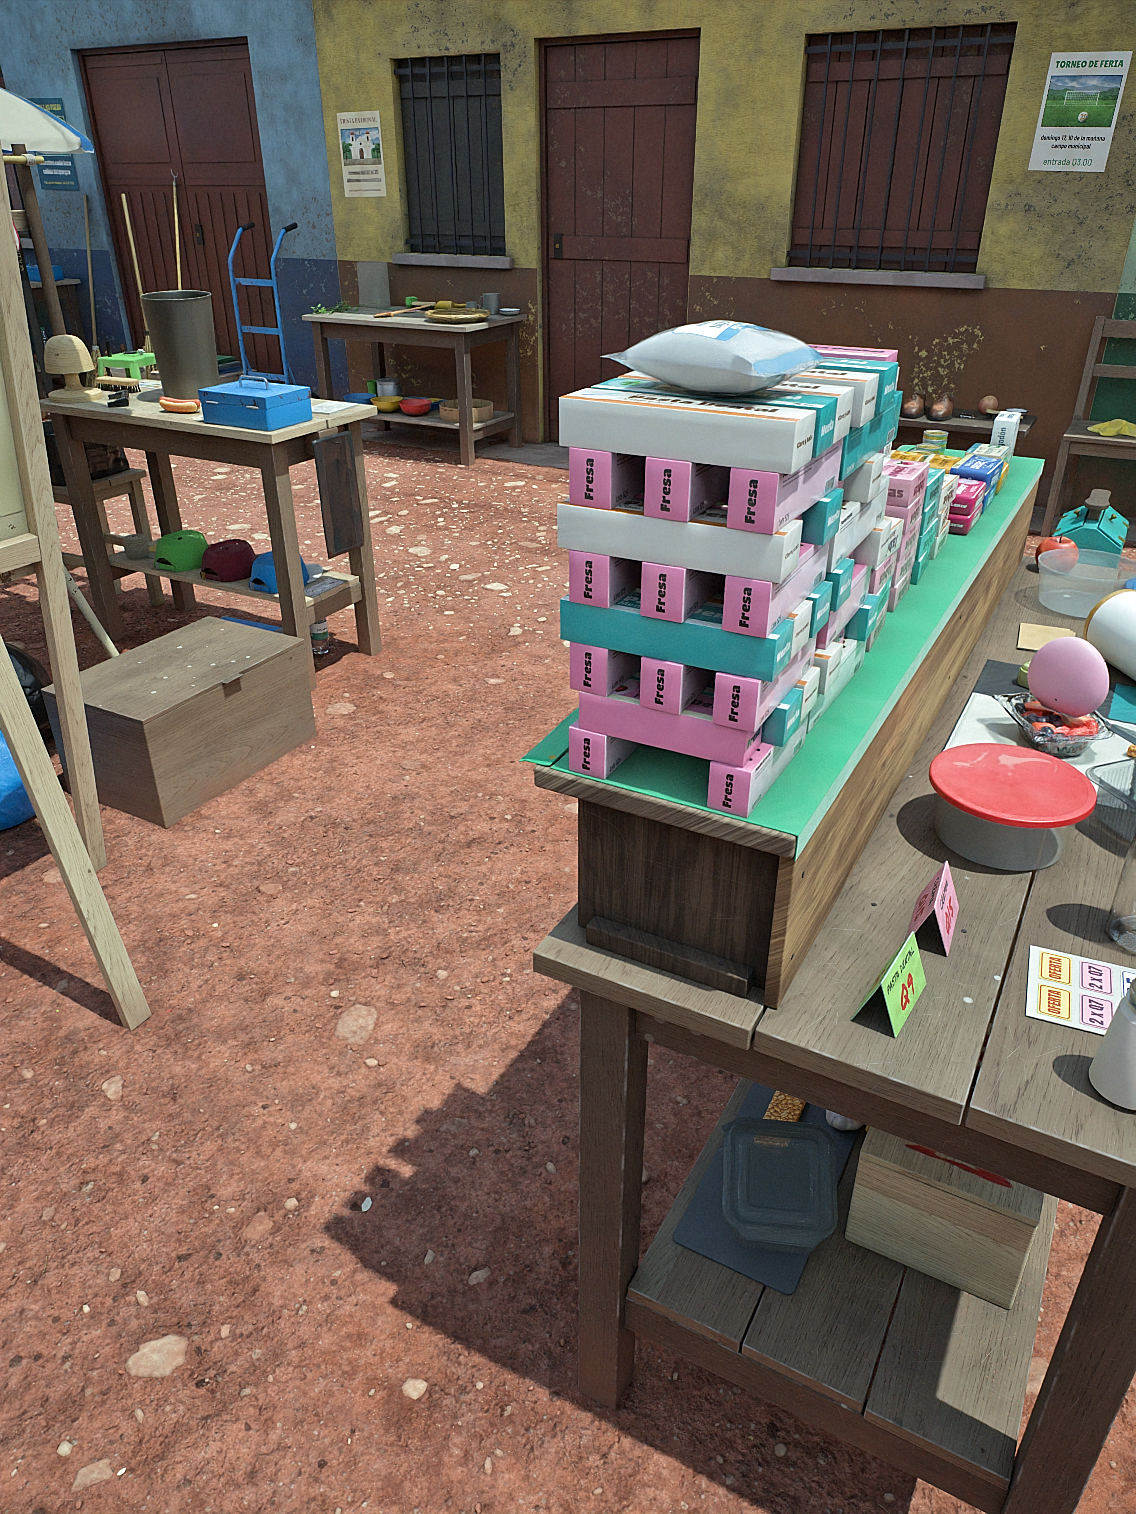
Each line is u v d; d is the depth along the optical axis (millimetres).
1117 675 1575
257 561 3291
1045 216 4565
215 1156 1743
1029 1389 1402
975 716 1455
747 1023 934
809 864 923
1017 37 4354
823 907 1031
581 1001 1072
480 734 3040
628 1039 1066
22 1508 1284
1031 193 4554
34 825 2628
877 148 4825
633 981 983
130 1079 1892
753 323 5355
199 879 2427
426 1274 1553
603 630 863
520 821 2634
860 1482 1309
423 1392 1403
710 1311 1249
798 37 4729
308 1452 1337
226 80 6307
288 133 6181
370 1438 1352
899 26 4531
